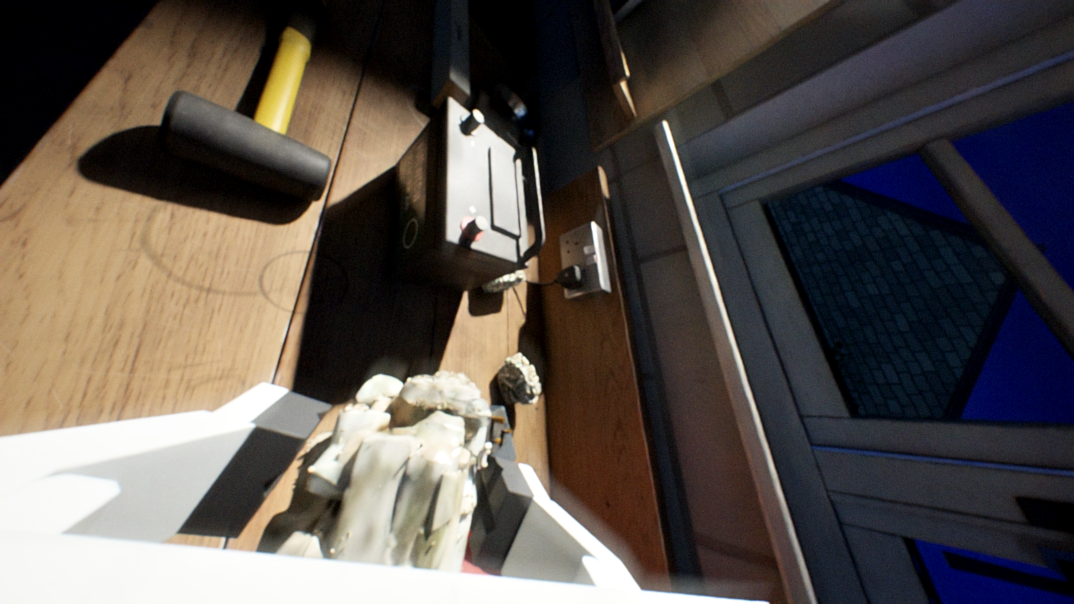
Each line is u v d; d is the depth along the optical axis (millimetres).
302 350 252
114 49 732
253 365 224
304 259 271
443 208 253
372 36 411
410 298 351
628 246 534
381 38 424
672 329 443
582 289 476
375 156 363
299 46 294
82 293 172
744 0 474
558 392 506
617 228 561
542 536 62
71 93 661
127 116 205
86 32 703
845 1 393
